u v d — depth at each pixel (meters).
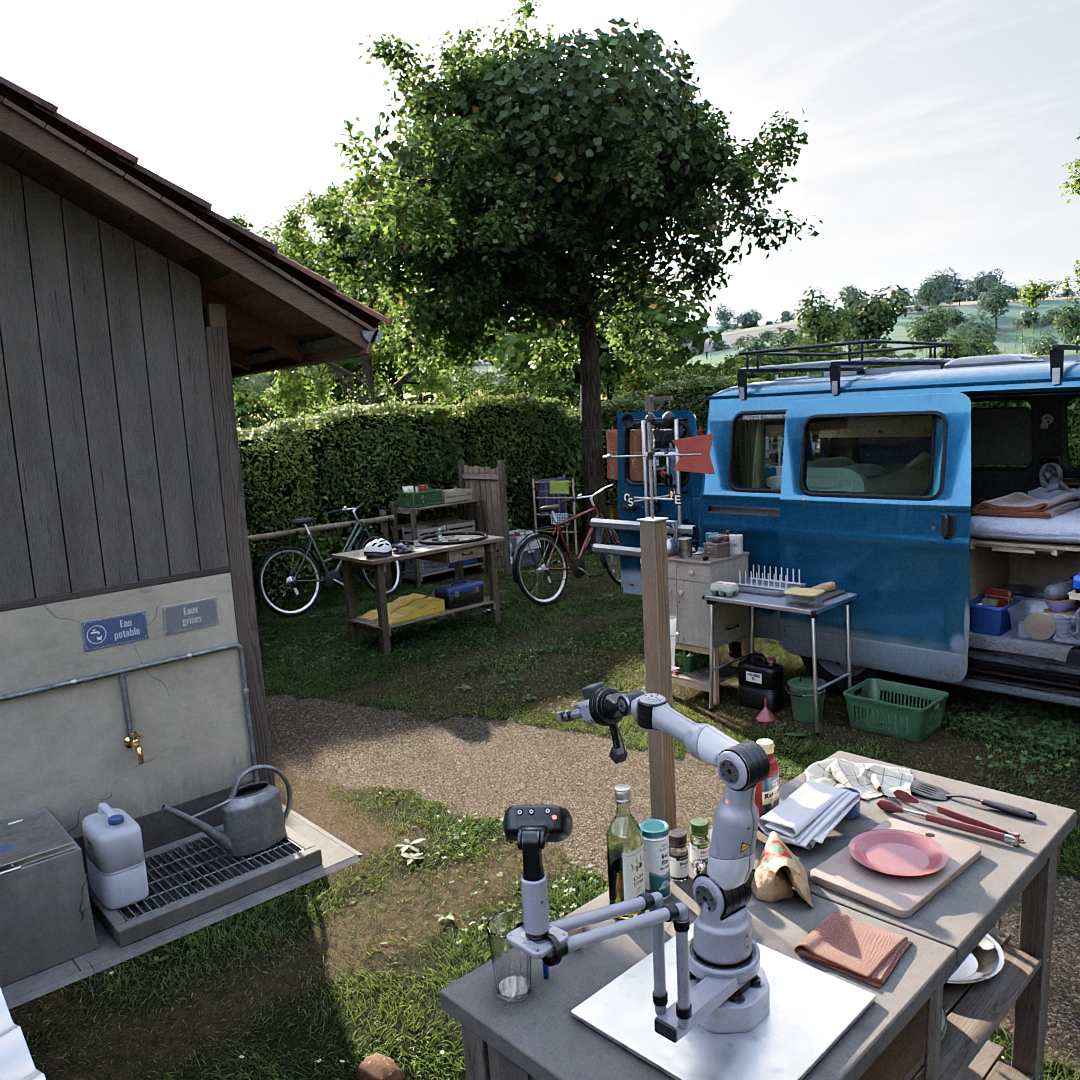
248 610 3.969
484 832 3.890
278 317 4.162
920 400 4.767
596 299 11.478
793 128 8.994
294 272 3.827
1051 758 4.265
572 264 10.274
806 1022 1.364
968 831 1.939
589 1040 1.375
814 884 1.786
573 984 1.517
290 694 6.082
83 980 2.952
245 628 3.965
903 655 4.930
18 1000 2.839
